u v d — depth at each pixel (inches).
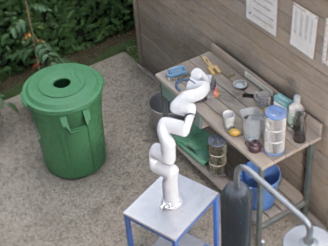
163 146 157.63
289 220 199.24
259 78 191.88
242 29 191.57
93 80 205.09
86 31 266.65
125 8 273.71
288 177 202.22
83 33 270.02
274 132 168.01
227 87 194.56
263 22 181.54
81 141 207.14
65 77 206.45
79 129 200.06
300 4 166.40
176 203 168.95
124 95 246.68
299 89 180.24
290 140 176.87
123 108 241.28
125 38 274.08
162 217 167.24
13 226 203.49
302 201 193.20
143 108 240.66
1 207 209.44
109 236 198.59
